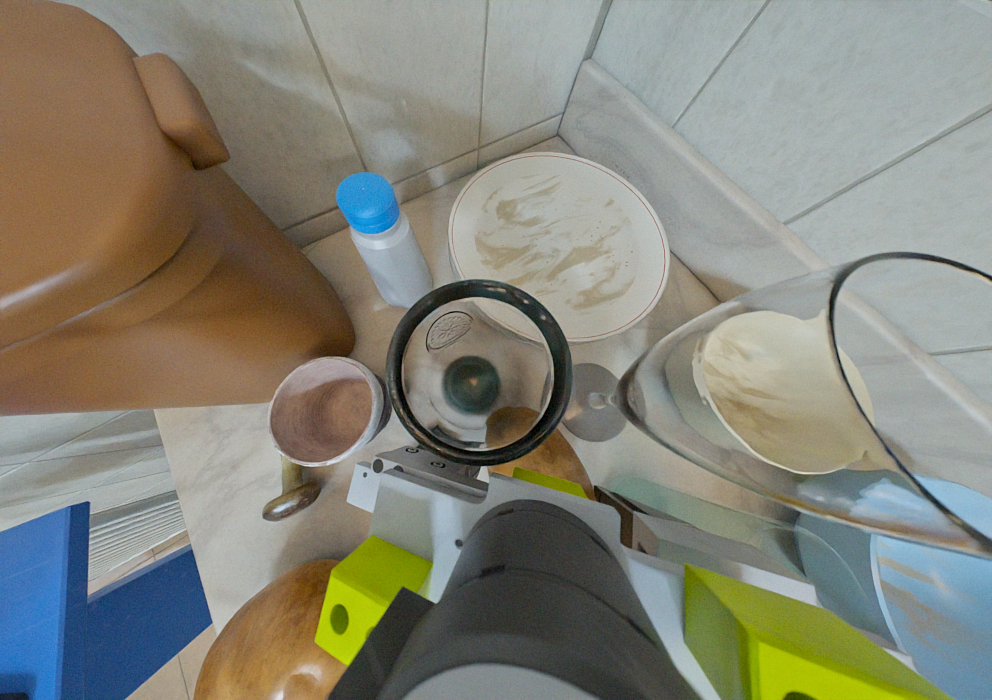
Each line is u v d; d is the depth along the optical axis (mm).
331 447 161
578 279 224
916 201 149
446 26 173
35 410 90
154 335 89
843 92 151
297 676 109
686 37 193
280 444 139
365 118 191
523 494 76
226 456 190
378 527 88
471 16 175
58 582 157
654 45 210
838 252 184
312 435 163
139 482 490
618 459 204
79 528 170
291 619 119
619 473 201
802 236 195
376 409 146
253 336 121
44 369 78
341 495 186
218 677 113
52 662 146
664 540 79
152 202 66
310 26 140
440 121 225
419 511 85
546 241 235
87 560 169
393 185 254
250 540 175
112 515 335
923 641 163
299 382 158
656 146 232
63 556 161
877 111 145
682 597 60
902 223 156
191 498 181
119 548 562
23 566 158
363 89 176
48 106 63
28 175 57
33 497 349
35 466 303
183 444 191
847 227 175
